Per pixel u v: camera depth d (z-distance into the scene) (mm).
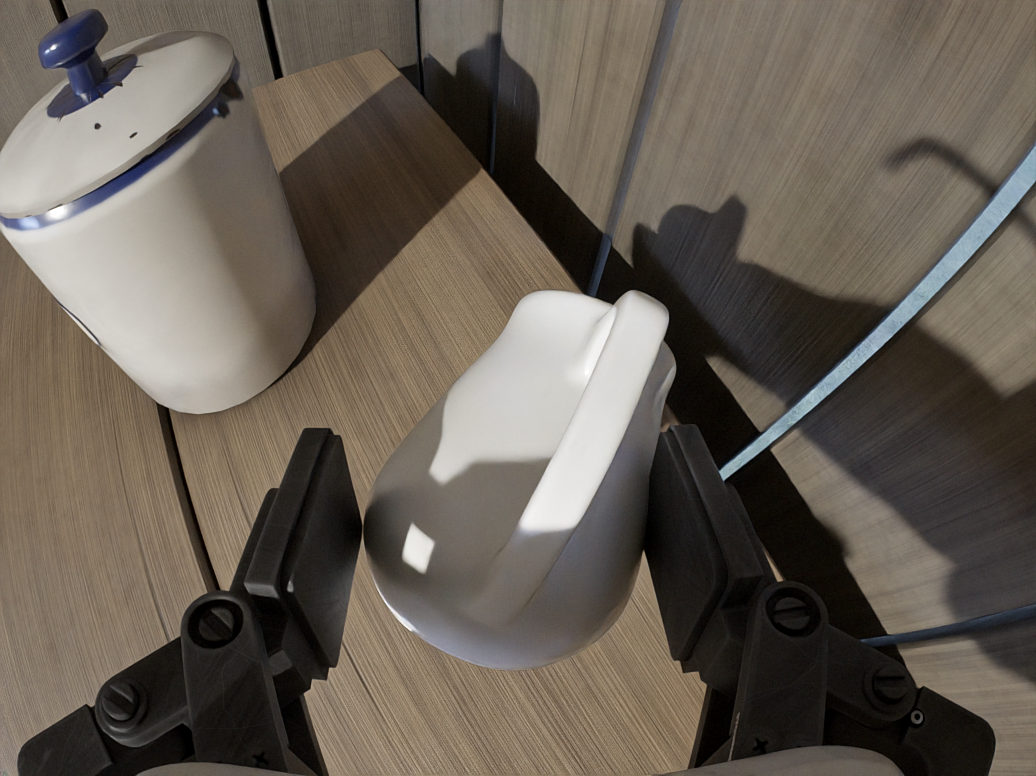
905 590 206
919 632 215
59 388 213
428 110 327
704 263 264
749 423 284
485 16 327
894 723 56
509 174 416
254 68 381
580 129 302
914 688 58
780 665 61
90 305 135
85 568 175
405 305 250
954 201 128
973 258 130
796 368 234
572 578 93
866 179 157
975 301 134
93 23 94
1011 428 133
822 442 233
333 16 380
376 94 335
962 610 172
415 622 98
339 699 168
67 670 151
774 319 235
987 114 102
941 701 57
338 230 270
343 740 160
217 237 149
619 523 101
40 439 199
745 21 166
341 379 229
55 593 166
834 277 192
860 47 131
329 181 289
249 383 208
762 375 259
